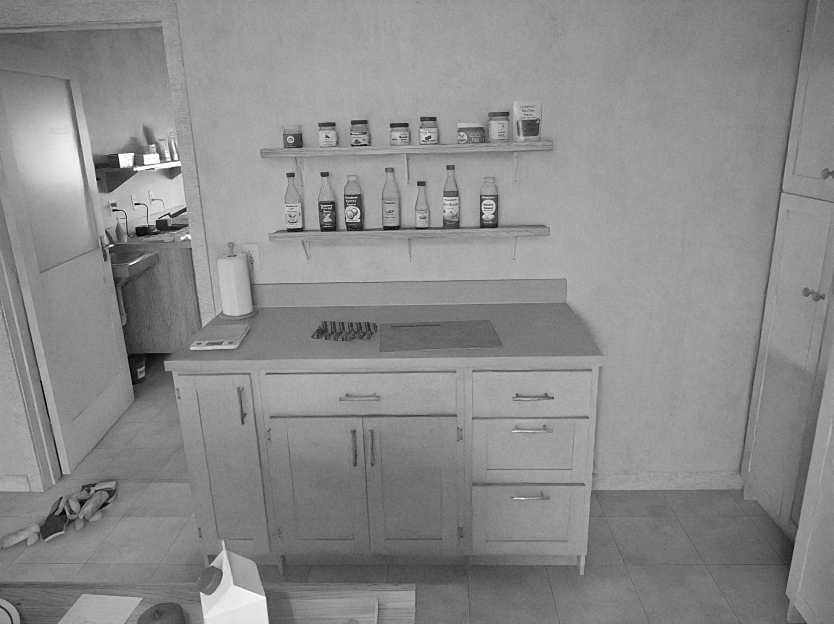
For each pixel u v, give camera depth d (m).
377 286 2.567
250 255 2.560
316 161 2.444
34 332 2.840
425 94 2.355
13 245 2.719
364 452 2.145
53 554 2.490
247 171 2.464
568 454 2.117
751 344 2.607
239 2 2.281
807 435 2.183
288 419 2.105
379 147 2.283
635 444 2.765
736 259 2.502
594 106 2.347
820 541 1.854
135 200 4.630
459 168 2.433
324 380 2.057
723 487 2.801
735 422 2.716
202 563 2.417
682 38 2.266
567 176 2.428
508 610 2.143
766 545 2.429
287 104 2.383
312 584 1.017
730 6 2.229
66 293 3.104
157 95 5.028
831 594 1.803
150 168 4.416
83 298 3.308
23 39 3.406
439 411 2.076
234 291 2.428
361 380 2.052
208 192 2.495
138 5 2.281
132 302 4.321
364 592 0.997
